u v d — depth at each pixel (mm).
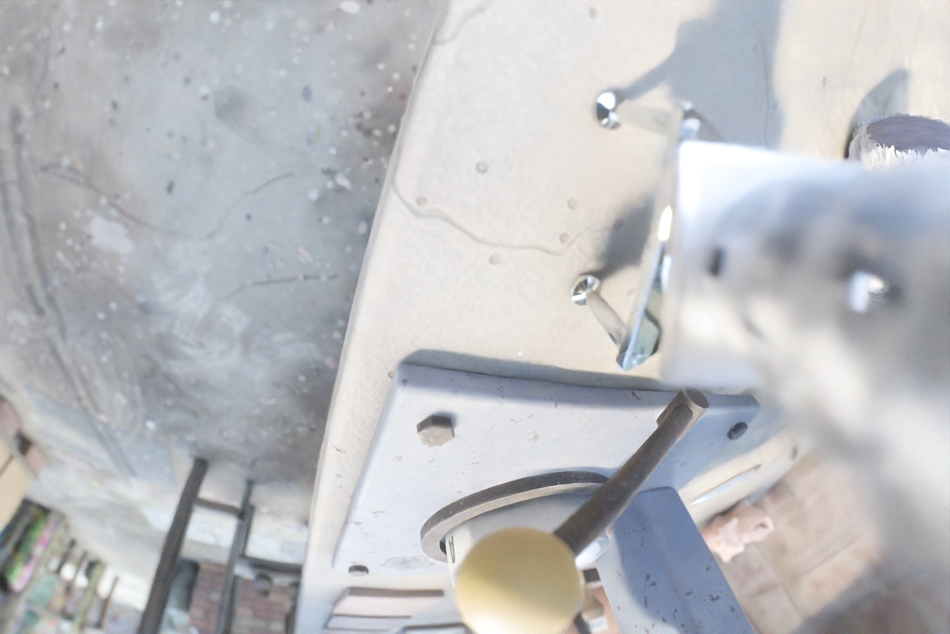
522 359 151
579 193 118
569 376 161
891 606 169
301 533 1885
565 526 75
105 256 910
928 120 76
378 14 745
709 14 91
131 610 3833
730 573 396
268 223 953
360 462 174
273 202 927
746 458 279
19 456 1154
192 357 1136
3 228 780
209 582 2012
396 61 805
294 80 790
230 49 725
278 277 1034
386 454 147
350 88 821
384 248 120
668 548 169
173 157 821
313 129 854
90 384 1146
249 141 840
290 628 1950
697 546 171
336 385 182
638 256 134
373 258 124
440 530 179
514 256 126
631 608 165
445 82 97
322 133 863
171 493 1585
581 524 75
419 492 167
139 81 708
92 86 678
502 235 122
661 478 211
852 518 264
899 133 83
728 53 98
